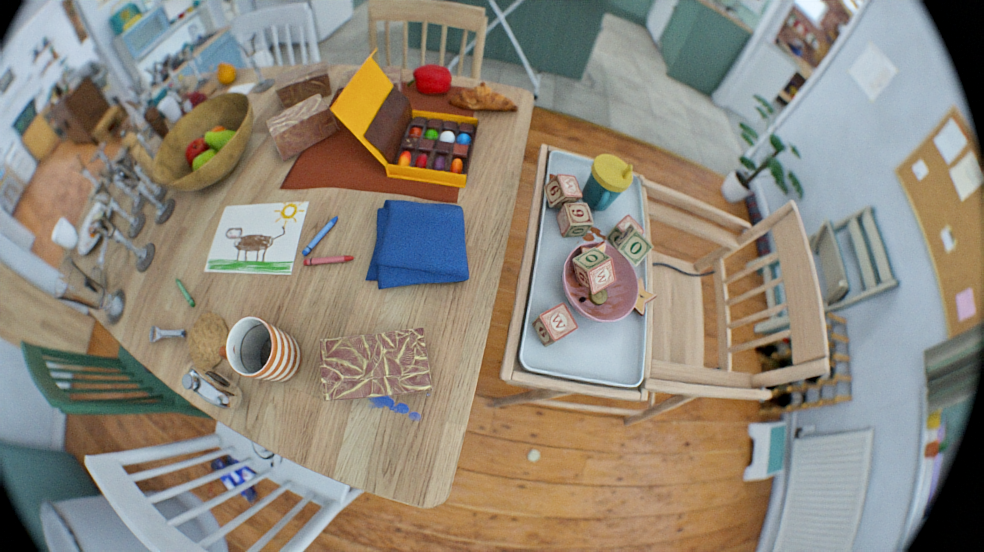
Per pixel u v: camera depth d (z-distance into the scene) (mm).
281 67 738
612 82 2096
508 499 947
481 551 846
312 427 379
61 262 395
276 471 559
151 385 575
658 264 747
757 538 765
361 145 600
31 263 480
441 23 770
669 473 989
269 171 561
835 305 814
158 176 427
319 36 2007
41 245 1033
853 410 593
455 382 428
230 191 535
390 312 463
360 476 358
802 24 1805
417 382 358
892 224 527
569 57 1875
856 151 744
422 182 567
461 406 414
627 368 448
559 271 510
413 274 472
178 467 360
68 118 1100
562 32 1712
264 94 677
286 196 537
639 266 525
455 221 509
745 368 1201
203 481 374
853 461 443
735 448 1021
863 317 684
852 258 808
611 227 557
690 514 892
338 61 1962
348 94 455
